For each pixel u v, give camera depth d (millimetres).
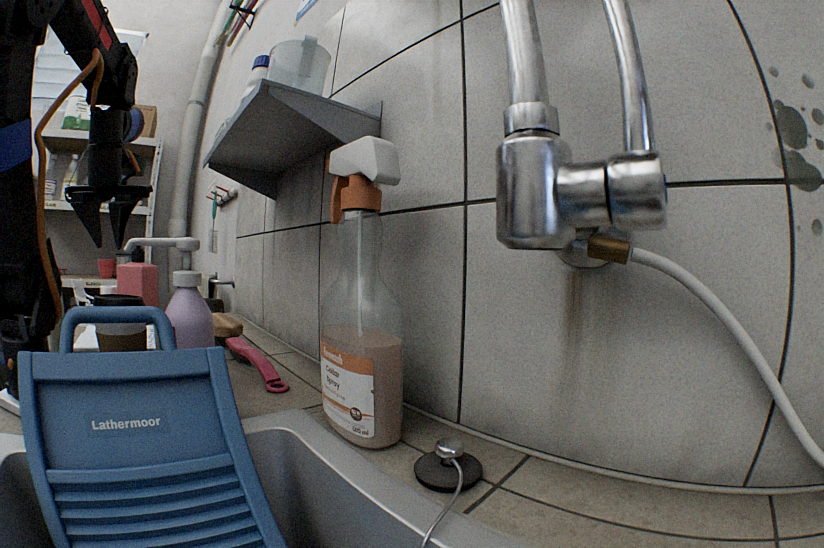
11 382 102
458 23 282
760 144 115
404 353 321
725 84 126
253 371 377
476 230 267
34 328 132
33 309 137
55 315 169
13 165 102
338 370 241
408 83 331
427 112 309
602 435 182
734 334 119
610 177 100
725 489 107
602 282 194
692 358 147
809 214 92
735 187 131
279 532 176
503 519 145
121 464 133
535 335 227
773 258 113
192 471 165
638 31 165
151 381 188
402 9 346
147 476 138
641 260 154
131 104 320
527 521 141
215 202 880
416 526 141
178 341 250
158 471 147
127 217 345
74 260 1145
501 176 131
